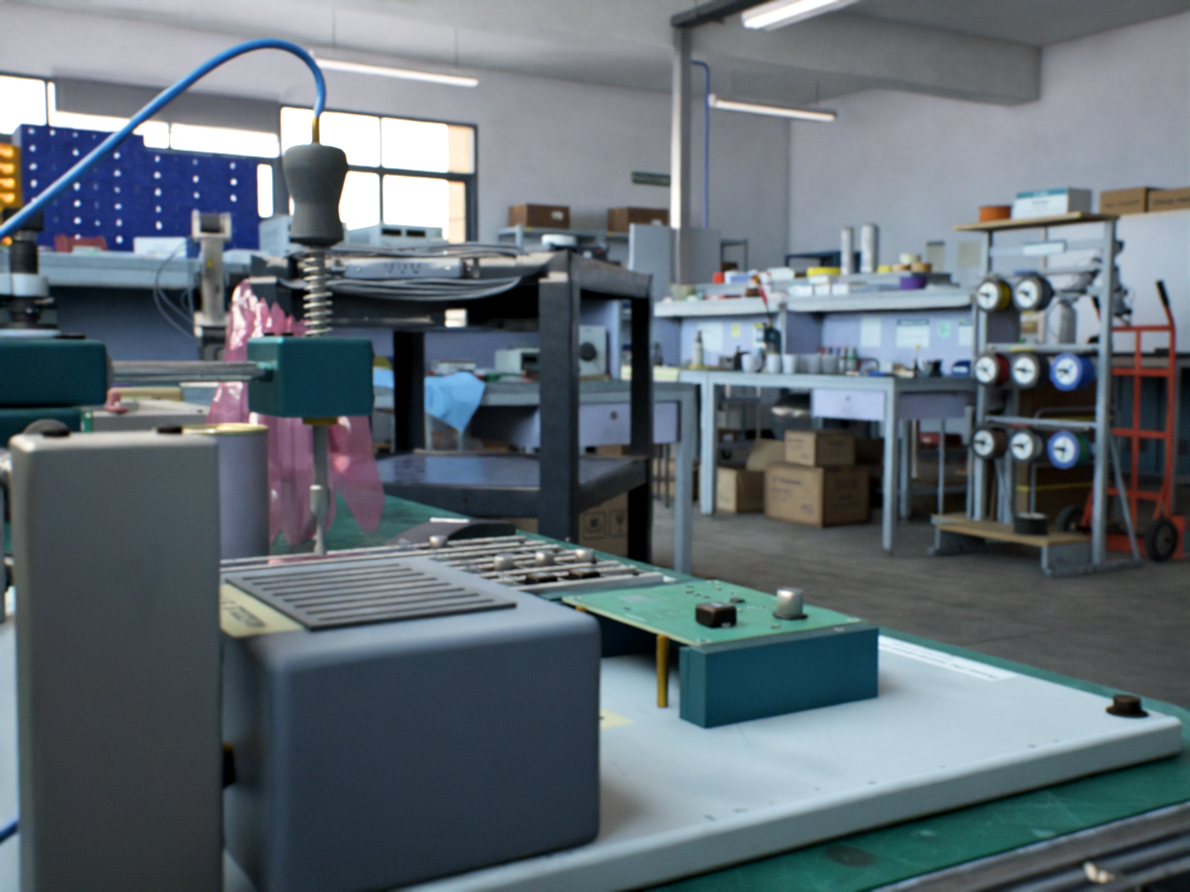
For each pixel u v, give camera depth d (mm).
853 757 422
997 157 10314
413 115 10419
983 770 418
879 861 373
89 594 278
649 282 2659
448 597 360
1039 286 5362
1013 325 5918
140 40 9303
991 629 4176
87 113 9100
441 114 10545
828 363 6301
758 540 6058
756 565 5364
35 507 271
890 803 397
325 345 508
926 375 5809
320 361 508
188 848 293
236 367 497
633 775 402
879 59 9080
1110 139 9432
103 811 283
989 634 4103
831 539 6104
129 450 280
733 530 6384
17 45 8895
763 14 7430
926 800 405
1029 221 5273
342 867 308
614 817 367
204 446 289
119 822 284
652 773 404
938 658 556
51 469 272
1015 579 5082
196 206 4025
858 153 11658
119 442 280
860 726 456
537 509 2098
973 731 452
